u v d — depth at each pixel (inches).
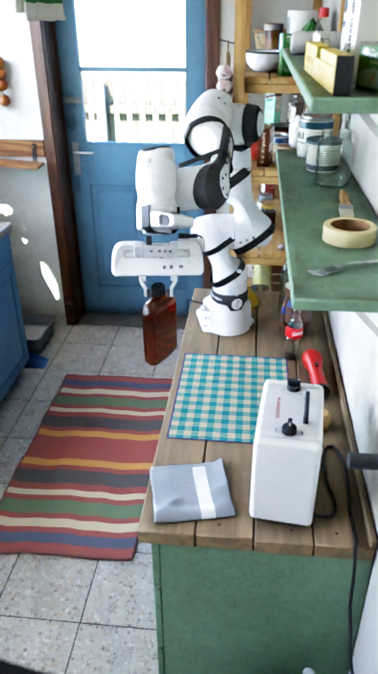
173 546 47.88
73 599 78.03
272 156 84.29
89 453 103.35
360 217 50.82
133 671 69.53
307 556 46.49
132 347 136.23
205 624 52.58
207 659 55.20
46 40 115.25
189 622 52.67
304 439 43.62
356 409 56.54
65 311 143.88
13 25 113.64
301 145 70.52
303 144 70.21
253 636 52.75
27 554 84.50
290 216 51.11
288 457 43.67
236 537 46.52
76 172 133.03
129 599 78.02
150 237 47.10
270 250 87.48
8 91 119.87
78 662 70.50
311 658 53.50
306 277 39.47
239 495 50.49
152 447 104.48
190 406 61.71
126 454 103.08
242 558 47.77
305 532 46.89
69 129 128.52
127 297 147.84
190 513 47.93
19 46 115.41
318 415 46.03
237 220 68.86
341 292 37.37
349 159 67.69
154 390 120.35
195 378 66.39
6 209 132.72
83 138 129.19
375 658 44.58
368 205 53.92
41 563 83.12
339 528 47.26
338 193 57.46
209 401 62.49
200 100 57.27
